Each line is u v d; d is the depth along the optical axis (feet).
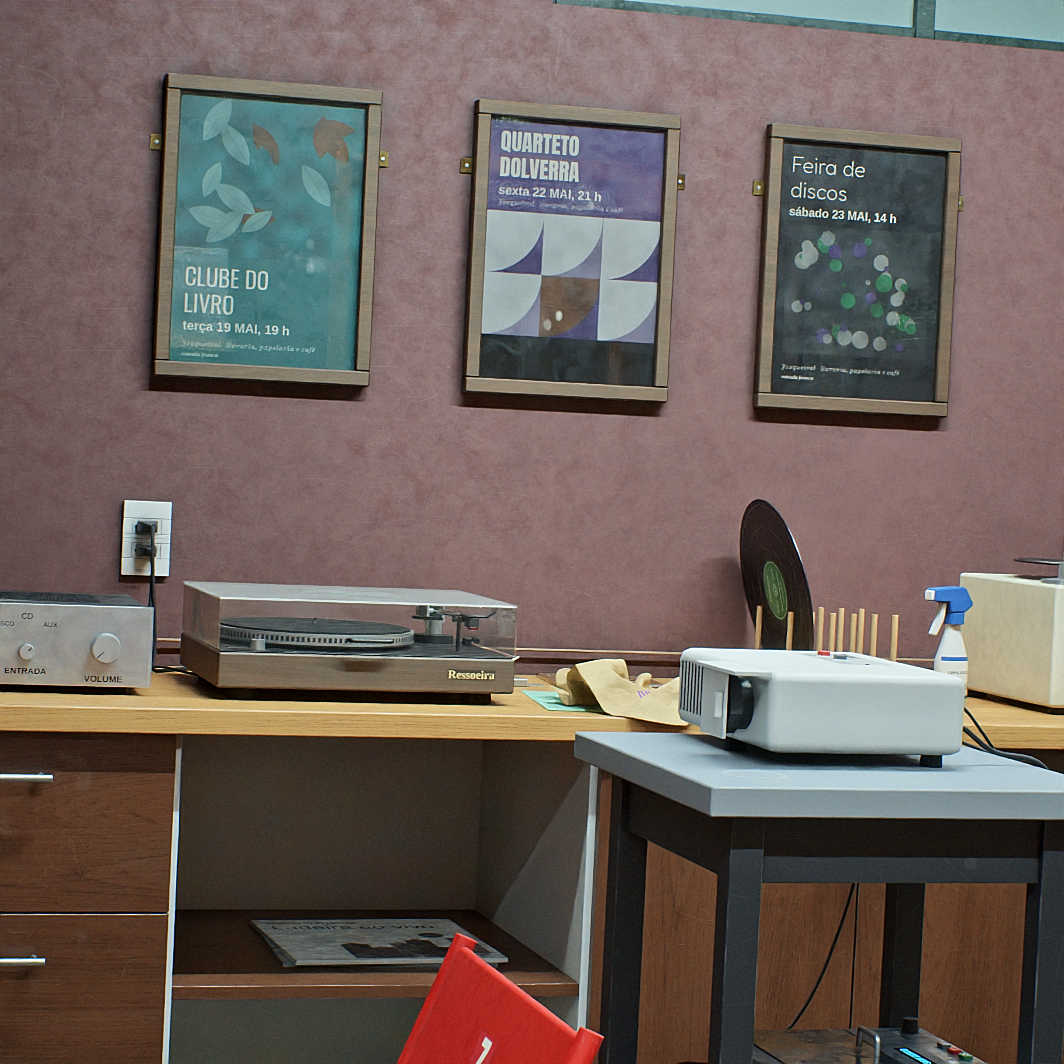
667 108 14.736
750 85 14.858
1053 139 15.358
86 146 13.909
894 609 15.228
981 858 9.010
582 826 12.808
